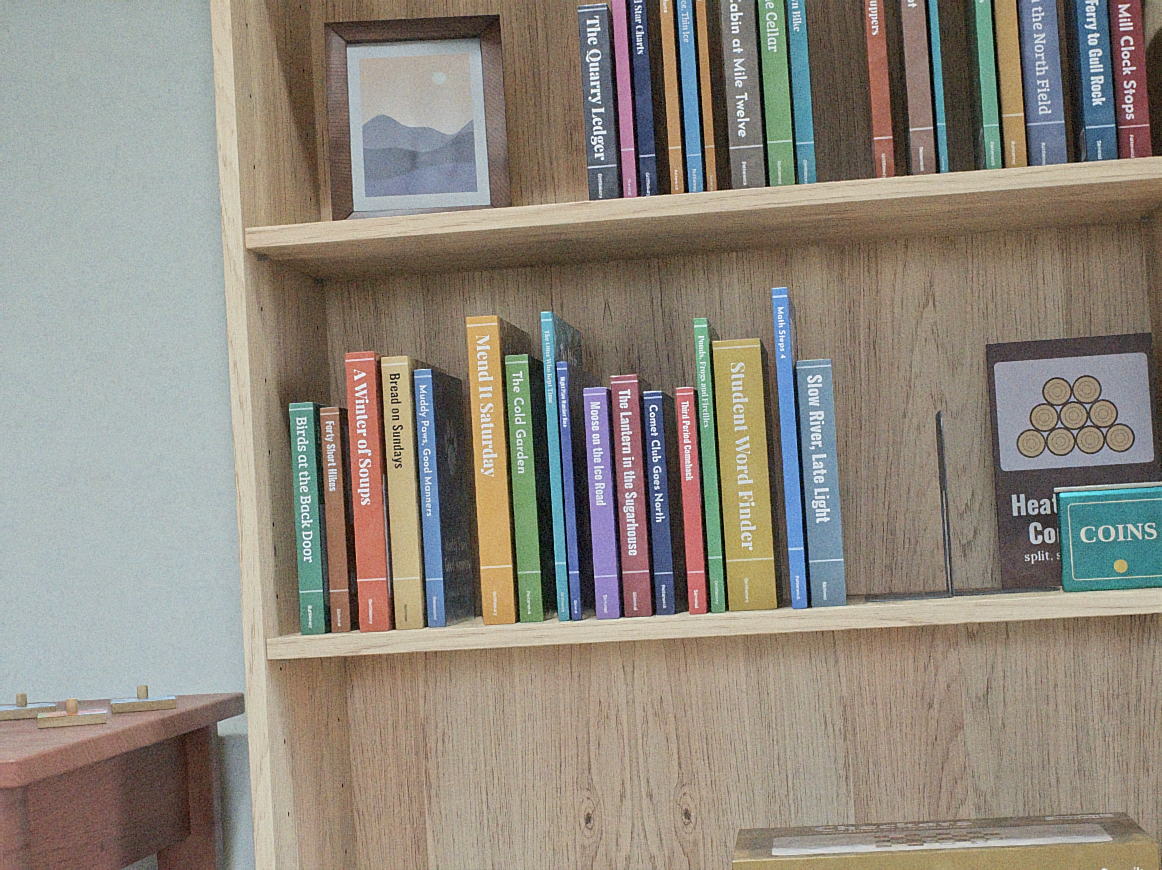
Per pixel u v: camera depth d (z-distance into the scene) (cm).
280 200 201.6
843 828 200.9
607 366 212.8
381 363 190.0
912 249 209.5
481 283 214.7
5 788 158.7
